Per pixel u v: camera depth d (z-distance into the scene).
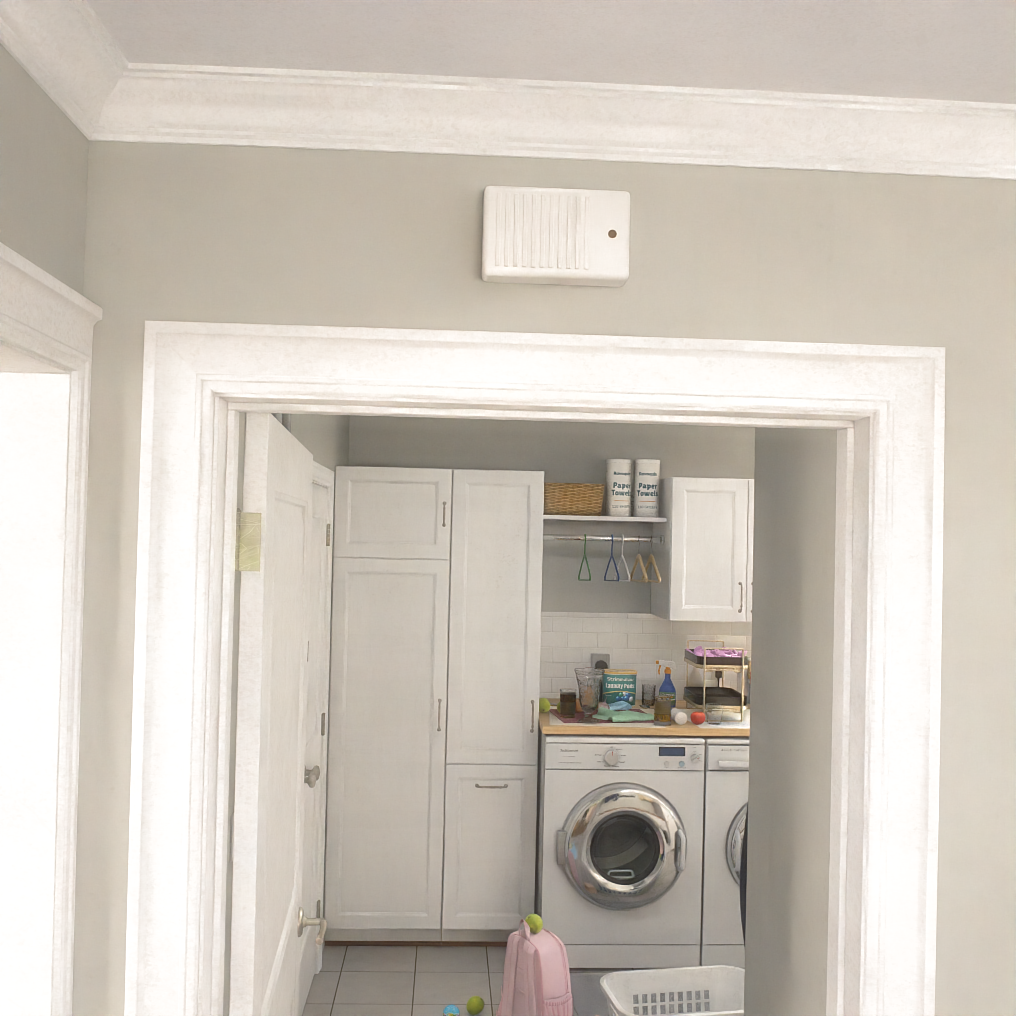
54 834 1.403
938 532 1.488
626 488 5.138
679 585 4.961
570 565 5.401
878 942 1.483
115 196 1.466
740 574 4.978
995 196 1.532
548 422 5.413
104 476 1.456
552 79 1.425
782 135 1.492
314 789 4.336
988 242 1.530
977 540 1.519
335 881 4.678
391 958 4.631
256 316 1.472
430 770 4.714
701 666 4.807
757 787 2.380
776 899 2.223
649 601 5.418
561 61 1.370
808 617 2.074
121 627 1.453
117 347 1.461
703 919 4.566
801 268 1.514
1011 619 1.519
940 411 1.493
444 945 4.783
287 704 2.064
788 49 1.320
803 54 1.332
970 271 1.528
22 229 1.248
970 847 1.508
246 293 1.472
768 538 2.347
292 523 2.084
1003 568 1.520
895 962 1.483
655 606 5.292
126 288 1.464
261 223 1.476
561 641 5.382
